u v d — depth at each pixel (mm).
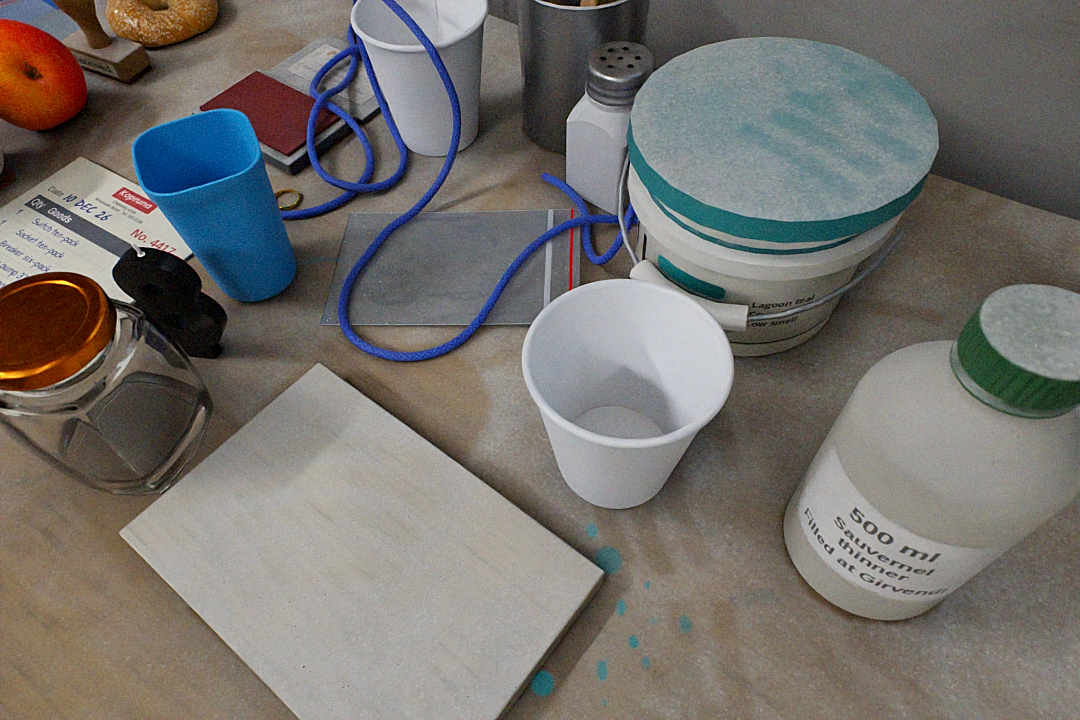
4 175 551
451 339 444
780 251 352
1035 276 448
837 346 426
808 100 370
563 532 369
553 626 328
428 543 353
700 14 554
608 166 469
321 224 508
